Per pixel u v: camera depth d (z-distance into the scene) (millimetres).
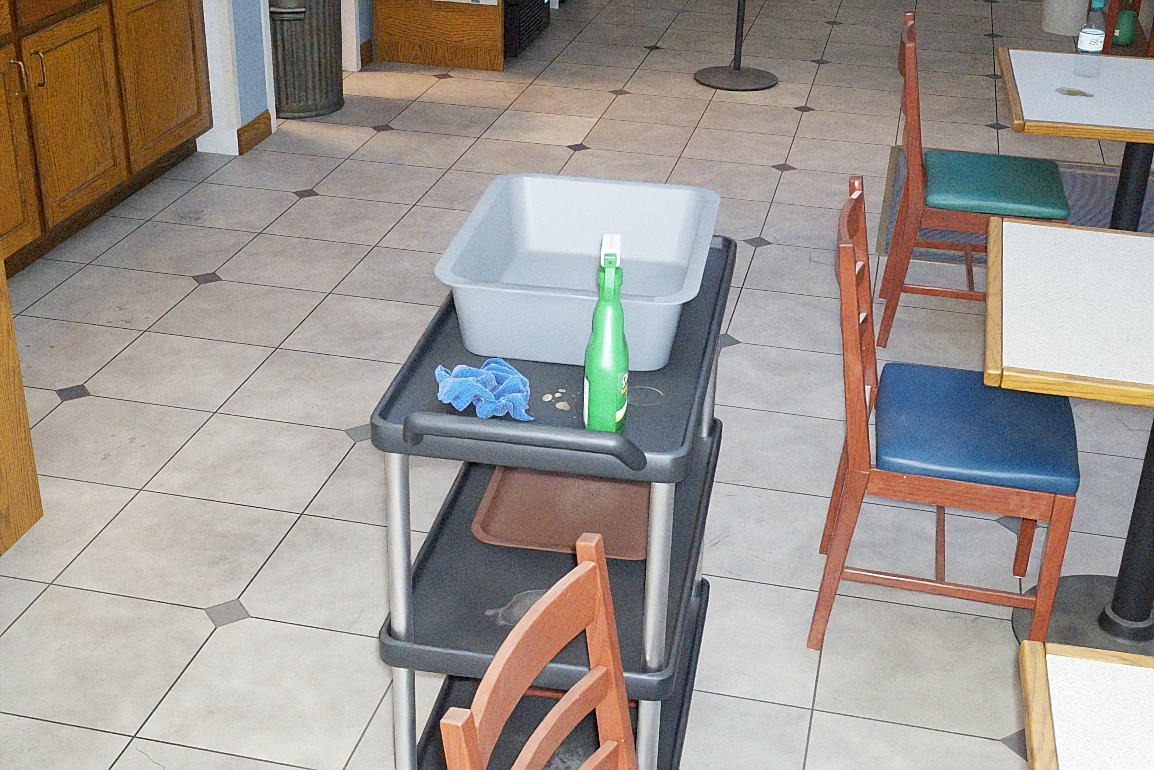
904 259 4211
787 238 5102
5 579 3213
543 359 2229
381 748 2769
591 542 1790
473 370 2106
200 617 3111
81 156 4765
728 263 2538
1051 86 4090
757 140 6050
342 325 4391
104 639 3037
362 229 5072
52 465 3640
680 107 6427
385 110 6277
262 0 5725
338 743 2778
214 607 3142
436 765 2500
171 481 3588
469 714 1508
